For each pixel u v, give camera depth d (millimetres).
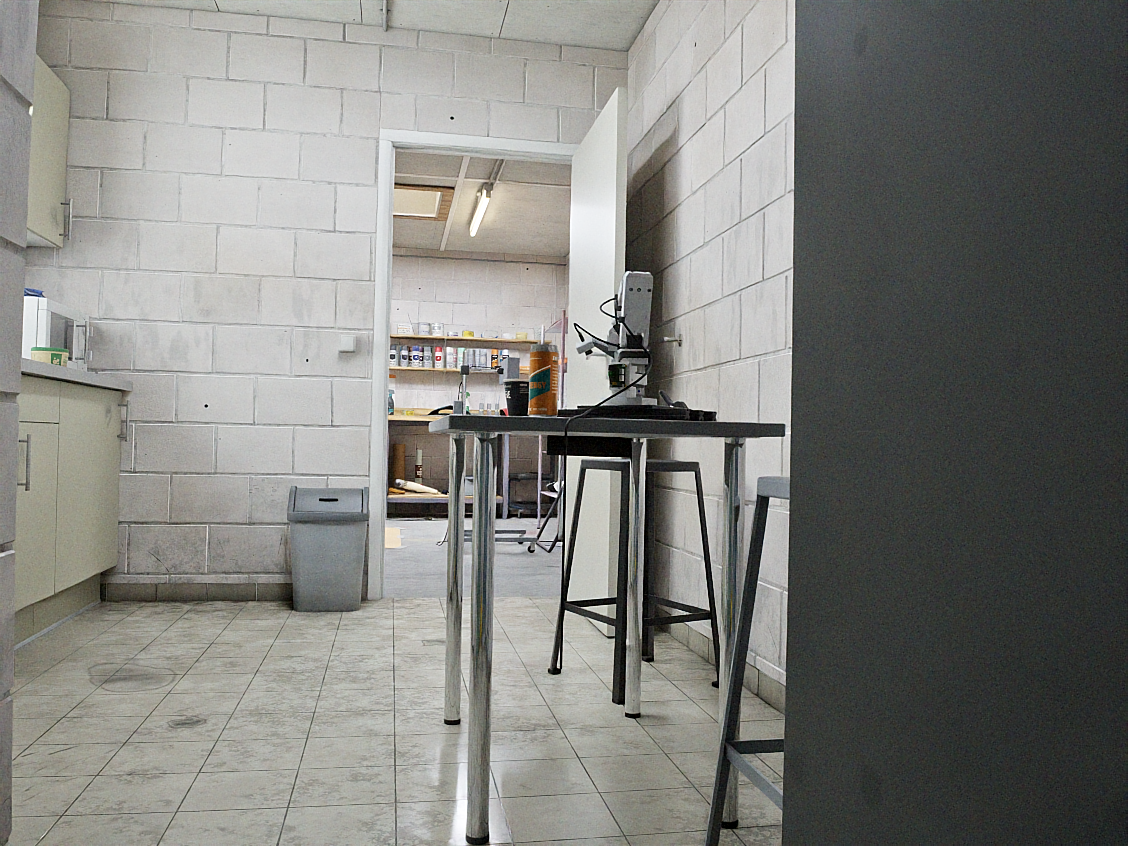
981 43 158
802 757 220
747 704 2400
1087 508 131
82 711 2190
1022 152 147
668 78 3464
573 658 2881
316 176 3824
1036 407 143
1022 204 147
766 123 2527
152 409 3685
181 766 1848
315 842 1518
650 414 1595
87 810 1612
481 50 3966
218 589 3717
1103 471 129
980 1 158
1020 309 147
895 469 183
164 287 3701
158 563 3680
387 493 8312
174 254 3710
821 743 211
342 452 3828
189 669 2622
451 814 1650
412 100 3906
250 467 3755
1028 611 143
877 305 192
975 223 159
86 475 3245
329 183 3839
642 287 1676
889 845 181
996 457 152
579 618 3542
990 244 155
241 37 3773
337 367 3829
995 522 152
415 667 2721
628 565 2282
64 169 3599
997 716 150
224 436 3738
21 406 2649
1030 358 144
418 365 8286
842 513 204
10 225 1211
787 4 2409
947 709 163
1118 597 125
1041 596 140
